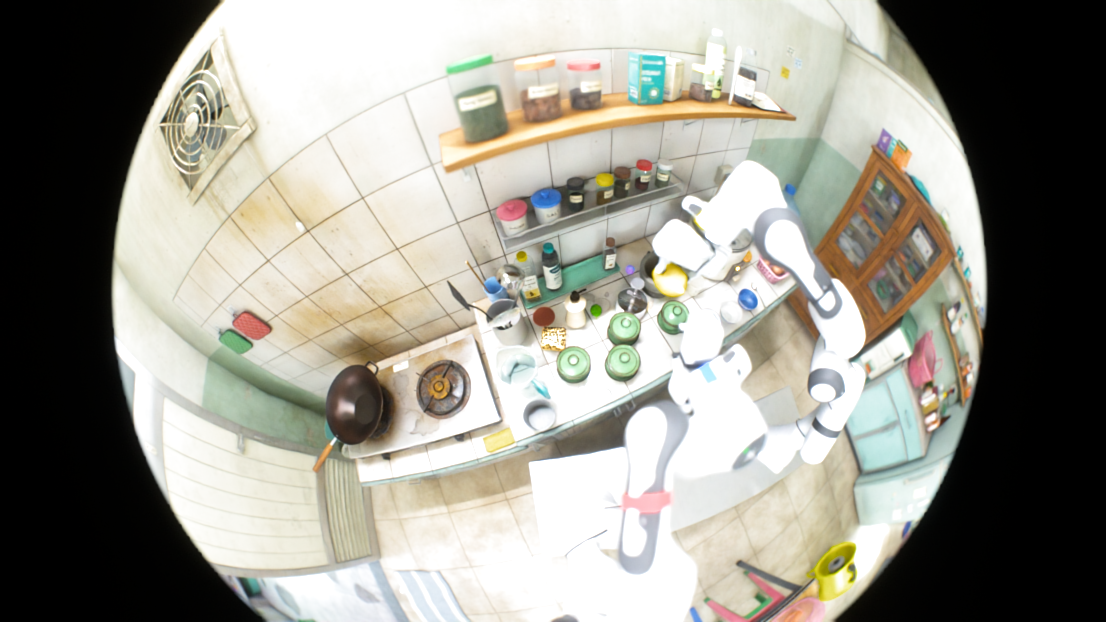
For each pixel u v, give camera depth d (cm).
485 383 91.1
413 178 57.7
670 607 13.3
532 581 90.4
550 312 96.9
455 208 69.8
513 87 49.7
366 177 51.5
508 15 35.5
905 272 47.8
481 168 63.7
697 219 46.9
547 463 84.5
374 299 81.6
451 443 87.7
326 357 92.0
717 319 80.5
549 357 88.1
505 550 103.9
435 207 66.9
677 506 68.2
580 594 26.8
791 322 159.3
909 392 39.3
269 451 62.5
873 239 68.4
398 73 37.4
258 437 57.4
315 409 123.9
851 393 31.9
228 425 43.6
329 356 92.5
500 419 87.4
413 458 84.2
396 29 29.4
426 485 128.7
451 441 88.2
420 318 99.2
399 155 51.6
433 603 74.4
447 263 83.9
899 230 47.4
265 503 42.5
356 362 103.6
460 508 120.4
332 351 91.0
